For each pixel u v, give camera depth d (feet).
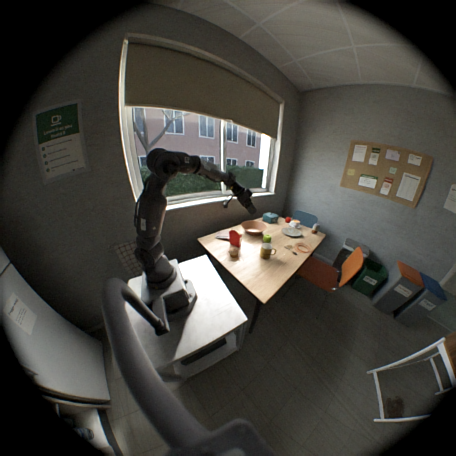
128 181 2.082
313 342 2.901
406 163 2.329
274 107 3.697
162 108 1.843
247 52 1.846
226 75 2.155
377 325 2.923
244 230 3.681
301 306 4.021
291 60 2.129
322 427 0.990
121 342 0.213
